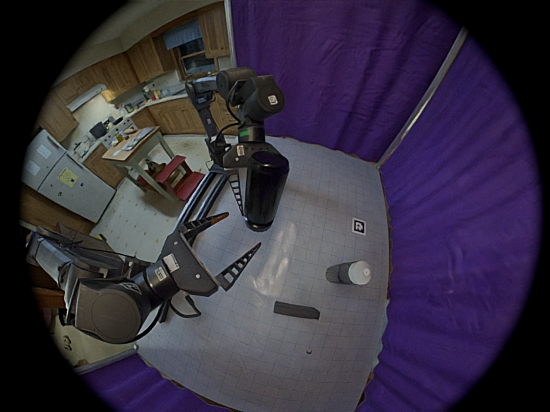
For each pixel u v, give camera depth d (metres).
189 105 1.618
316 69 0.427
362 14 0.155
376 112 0.516
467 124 0.162
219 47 0.977
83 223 0.979
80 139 0.772
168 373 0.223
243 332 0.361
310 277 0.468
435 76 0.212
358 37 0.245
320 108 0.605
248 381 0.264
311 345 0.346
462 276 0.162
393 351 0.258
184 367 0.255
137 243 1.205
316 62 0.396
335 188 0.666
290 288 0.447
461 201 0.212
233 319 0.381
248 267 0.476
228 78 0.163
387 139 0.611
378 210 0.619
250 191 0.225
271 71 0.483
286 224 0.564
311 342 0.351
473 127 0.144
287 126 0.783
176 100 1.522
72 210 0.735
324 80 0.463
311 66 0.420
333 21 0.215
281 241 0.529
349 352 0.323
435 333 0.165
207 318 0.372
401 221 0.505
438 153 0.307
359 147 0.754
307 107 0.622
